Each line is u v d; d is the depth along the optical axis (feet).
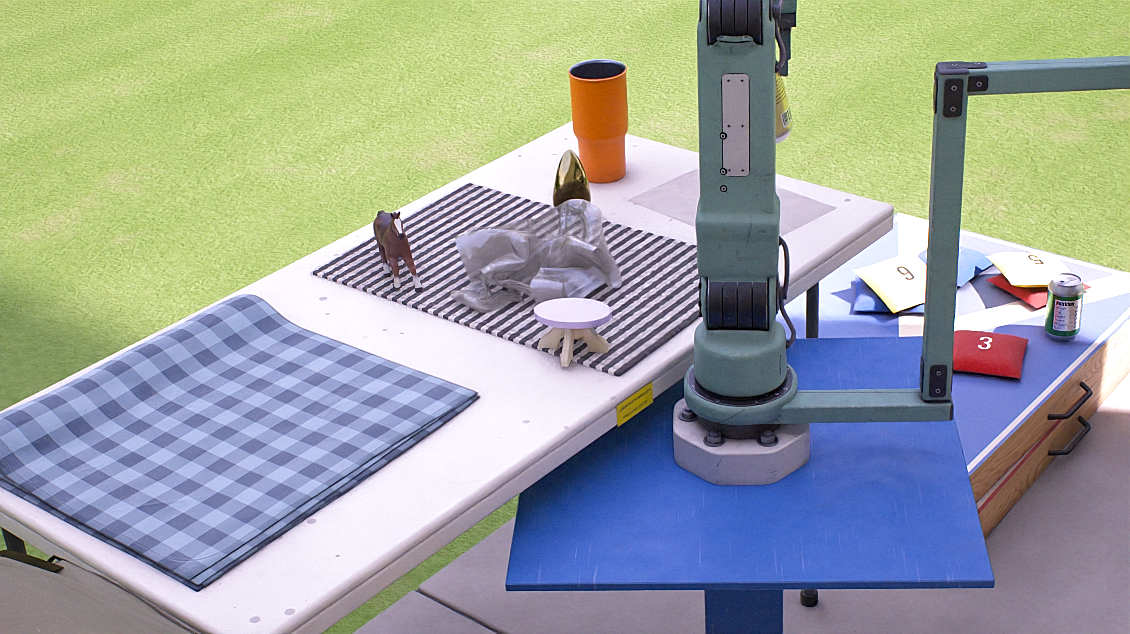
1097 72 5.888
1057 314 10.465
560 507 6.606
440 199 8.338
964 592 9.267
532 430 6.474
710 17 5.929
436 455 6.363
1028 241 13.376
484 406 6.648
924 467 6.693
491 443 6.412
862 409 6.581
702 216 6.288
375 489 6.190
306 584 5.719
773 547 6.299
